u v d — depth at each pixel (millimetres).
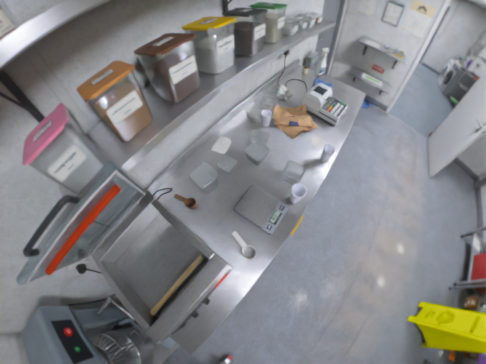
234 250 786
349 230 1621
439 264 1265
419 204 1631
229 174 969
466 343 502
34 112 310
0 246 343
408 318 1098
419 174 1815
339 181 1880
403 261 1382
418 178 1790
